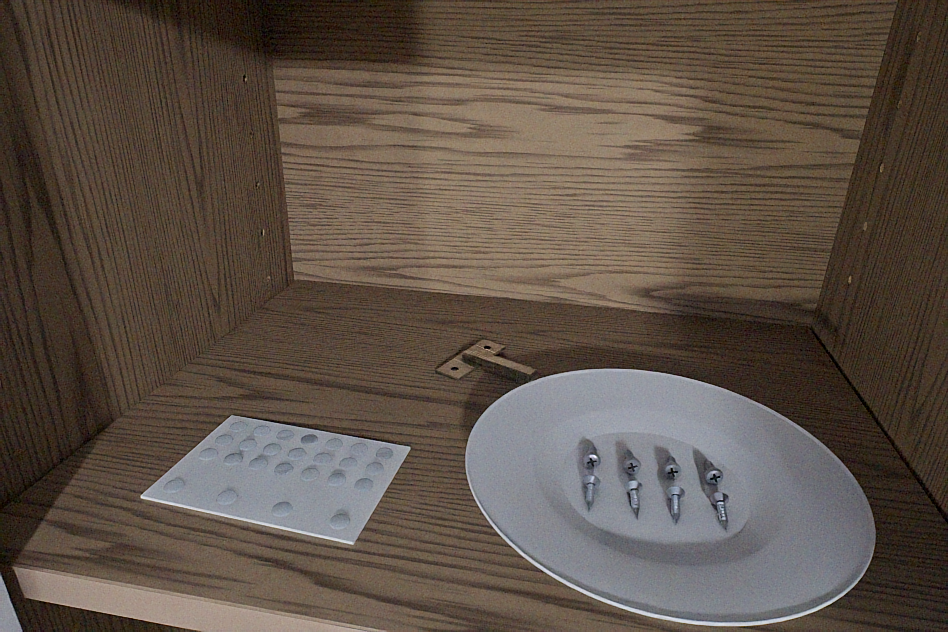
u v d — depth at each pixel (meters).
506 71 0.387
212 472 0.261
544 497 0.235
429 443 0.285
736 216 0.396
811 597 0.189
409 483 0.260
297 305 0.425
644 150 0.390
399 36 0.390
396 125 0.412
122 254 0.294
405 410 0.310
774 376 0.350
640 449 0.272
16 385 0.244
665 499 0.243
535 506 0.228
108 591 0.212
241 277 0.399
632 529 0.228
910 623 0.202
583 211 0.412
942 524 0.245
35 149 0.243
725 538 0.225
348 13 0.390
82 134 0.264
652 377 0.309
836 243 0.387
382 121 0.413
